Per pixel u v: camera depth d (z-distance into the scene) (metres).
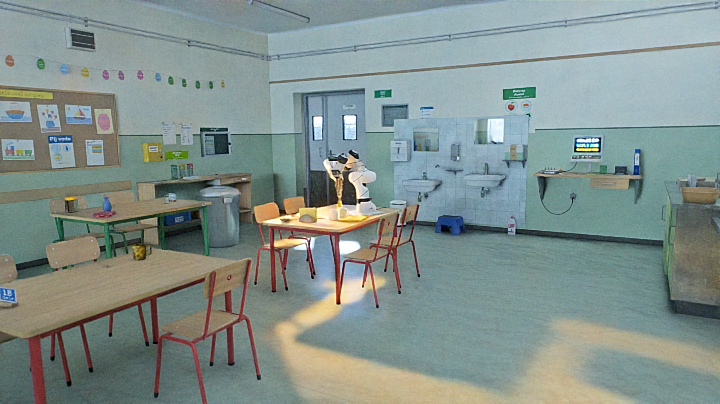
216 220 6.066
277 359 3.072
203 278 2.771
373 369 2.922
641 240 6.014
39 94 5.350
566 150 6.312
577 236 6.368
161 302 4.167
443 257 5.519
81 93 5.738
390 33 7.321
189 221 6.817
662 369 2.890
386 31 7.350
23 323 2.022
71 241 3.195
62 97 5.558
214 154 7.539
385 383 2.758
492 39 6.599
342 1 6.464
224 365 3.005
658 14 5.622
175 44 6.834
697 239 3.617
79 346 3.323
